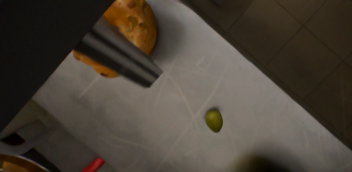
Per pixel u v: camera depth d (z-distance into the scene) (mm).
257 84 235
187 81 243
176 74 243
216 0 957
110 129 263
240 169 252
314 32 1045
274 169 248
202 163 256
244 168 252
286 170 246
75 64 255
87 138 268
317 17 1034
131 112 256
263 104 238
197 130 251
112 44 93
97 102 259
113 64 101
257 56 1092
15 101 71
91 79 256
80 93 260
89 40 86
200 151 254
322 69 1067
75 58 230
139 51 118
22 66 66
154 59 244
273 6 1048
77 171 392
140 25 209
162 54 242
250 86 236
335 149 237
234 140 248
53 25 64
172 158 260
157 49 242
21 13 58
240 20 1074
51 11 62
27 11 59
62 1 62
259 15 1061
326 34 1041
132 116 257
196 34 234
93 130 265
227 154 251
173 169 262
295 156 243
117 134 263
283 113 237
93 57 92
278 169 247
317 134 236
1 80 65
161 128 255
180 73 243
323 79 1074
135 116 257
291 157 243
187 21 233
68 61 255
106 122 262
